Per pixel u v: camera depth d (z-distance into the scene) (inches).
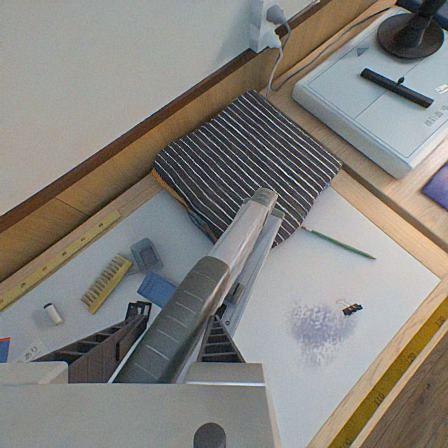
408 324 18.34
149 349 4.49
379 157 21.67
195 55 17.67
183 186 19.58
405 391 43.47
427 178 22.23
